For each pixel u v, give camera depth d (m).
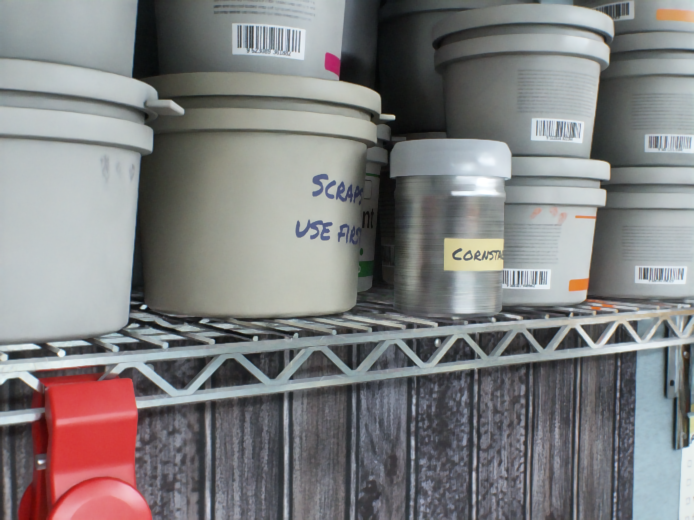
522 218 0.597
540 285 0.603
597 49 0.606
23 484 0.718
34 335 0.383
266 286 0.503
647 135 0.679
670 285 0.681
